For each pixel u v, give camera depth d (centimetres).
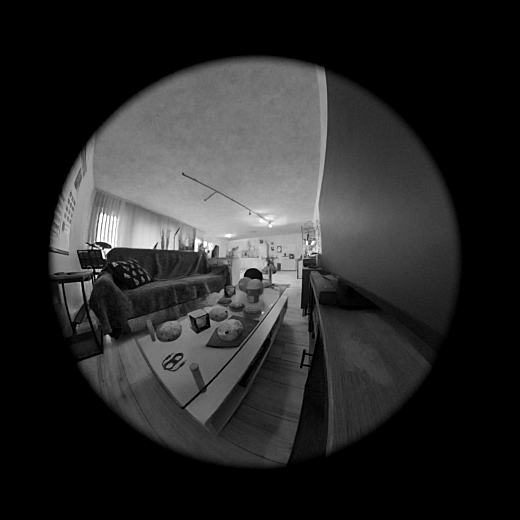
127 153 70.0
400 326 14.8
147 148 79.3
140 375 34.2
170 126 63.9
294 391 39.3
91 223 95.1
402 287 11.0
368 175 16.9
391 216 13.0
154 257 135.5
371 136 10.0
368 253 23.2
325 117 54.3
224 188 215.0
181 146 96.8
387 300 14.6
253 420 25.3
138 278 91.9
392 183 10.5
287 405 31.9
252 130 90.4
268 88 40.2
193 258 203.5
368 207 20.6
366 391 6.3
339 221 46.0
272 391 40.9
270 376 51.1
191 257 199.9
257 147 117.3
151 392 27.4
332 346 16.9
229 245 846.3
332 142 29.9
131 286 79.3
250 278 100.4
